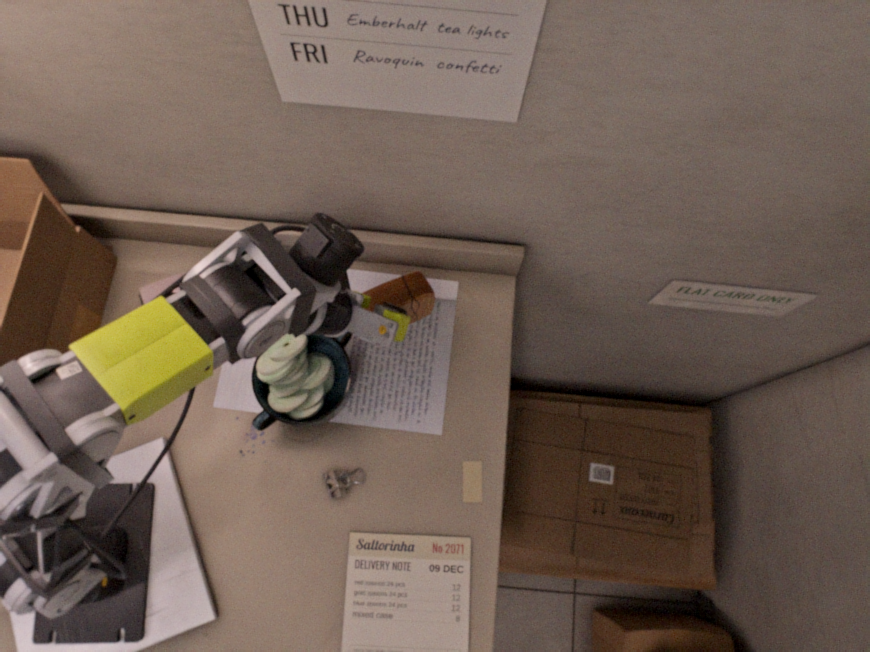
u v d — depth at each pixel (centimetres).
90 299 77.2
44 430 39.0
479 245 76.9
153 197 74.7
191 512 73.5
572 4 40.4
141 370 43.6
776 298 86.0
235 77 51.1
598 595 154.7
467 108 52.0
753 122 50.1
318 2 42.1
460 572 71.8
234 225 77.1
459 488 74.9
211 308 47.4
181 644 69.1
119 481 73.0
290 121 56.6
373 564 71.9
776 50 42.3
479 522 73.8
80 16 45.5
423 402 77.9
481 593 71.4
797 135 51.1
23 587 53.9
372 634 69.6
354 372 78.8
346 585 71.1
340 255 54.5
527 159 59.0
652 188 61.8
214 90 53.1
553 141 55.7
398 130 56.4
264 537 72.8
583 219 69.7
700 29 41.3
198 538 72.6
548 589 154.8
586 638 151.5
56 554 46.5
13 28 47.3
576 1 40.1
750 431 138.7
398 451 76.1
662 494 141.5
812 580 110.6
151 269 82.6
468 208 69.9
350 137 58.3
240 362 78.9
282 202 72.8
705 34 41.6
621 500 140.9
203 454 75.5
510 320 81.4
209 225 77.0
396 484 74.9
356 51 46.5
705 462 144.5
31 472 37.9
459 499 74.5
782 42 41.5
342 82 50.2
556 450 144.1
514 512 139.8
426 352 79.8
